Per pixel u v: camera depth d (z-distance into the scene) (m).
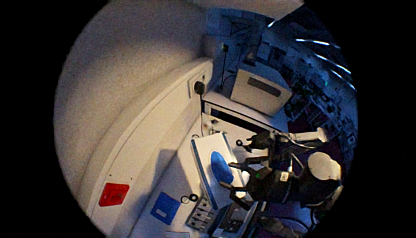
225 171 0.190
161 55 0.196
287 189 0.075
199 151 0.249
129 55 0.112
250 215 0.280
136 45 0.112
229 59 1.069
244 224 0.242
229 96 0.702
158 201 0.340
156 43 0.156
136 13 0.051
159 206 0.319
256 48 0.416
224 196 0.182
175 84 0.225
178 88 0.242
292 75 3.588
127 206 0.167
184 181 0.452
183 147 0.590
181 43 0.236
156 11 0.082
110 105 0.118
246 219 0.265
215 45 0.332
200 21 0.232
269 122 0.557
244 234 0.193
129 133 0.134
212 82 0.764
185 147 0.591
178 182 0.445
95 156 0.076
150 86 0.208
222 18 0.351
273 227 0.116
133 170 0.154
